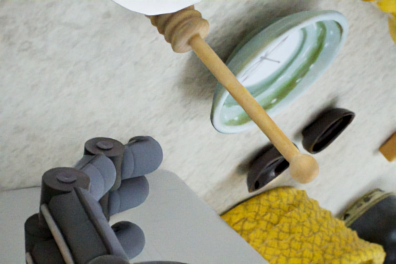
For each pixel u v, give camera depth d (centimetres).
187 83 50.9
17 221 45.2
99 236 22.0
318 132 68.6
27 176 47.7
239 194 72.7
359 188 97.2
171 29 40.7
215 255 52.9
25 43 38.2
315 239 72.5
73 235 22.5
